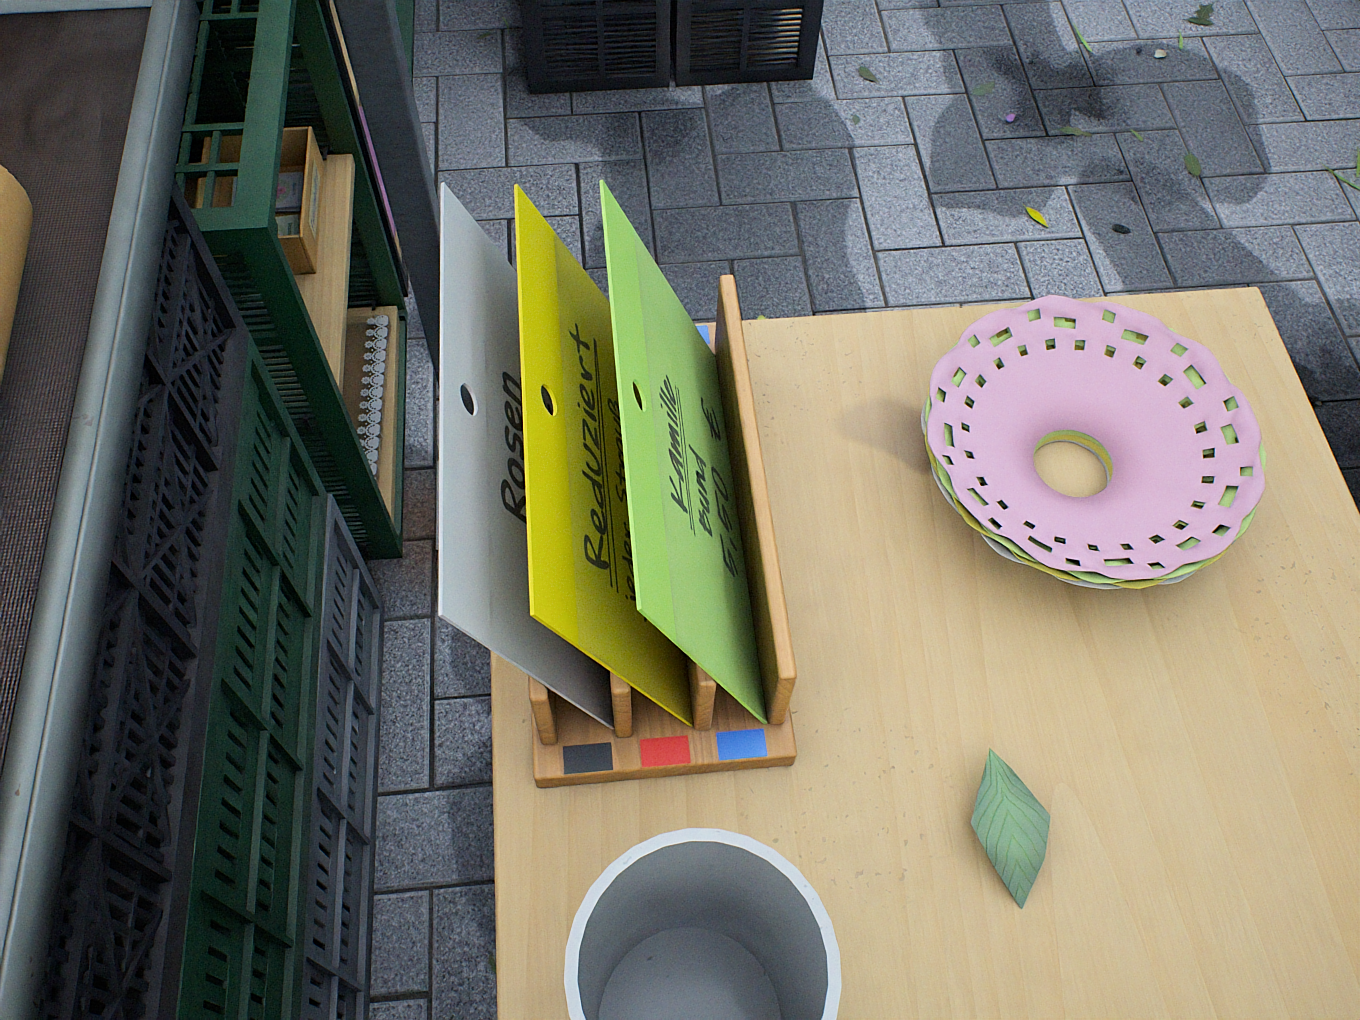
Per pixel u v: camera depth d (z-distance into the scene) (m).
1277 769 0.546
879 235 1.780
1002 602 0.586
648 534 0.443
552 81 1.900
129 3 0.712
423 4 2.030
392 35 0.883
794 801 0.534
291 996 0.945
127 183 0.637
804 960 0.399
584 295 0.560
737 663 0.514
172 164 0.680
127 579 0.692
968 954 0.502
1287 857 0.525
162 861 0.726
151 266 0.635
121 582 0.694
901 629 0.578
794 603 0.584
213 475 0.868
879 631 0.577
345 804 1.191
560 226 1.777
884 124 1.899
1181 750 0.549
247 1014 0.839
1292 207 1.824
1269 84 1.966
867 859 0.521
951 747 0.548
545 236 0.532
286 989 0.947
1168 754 0.548
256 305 1.057
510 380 0.526
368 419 1.520
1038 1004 0.493
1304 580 0.596
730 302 0.584
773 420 0.639
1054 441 0.635
